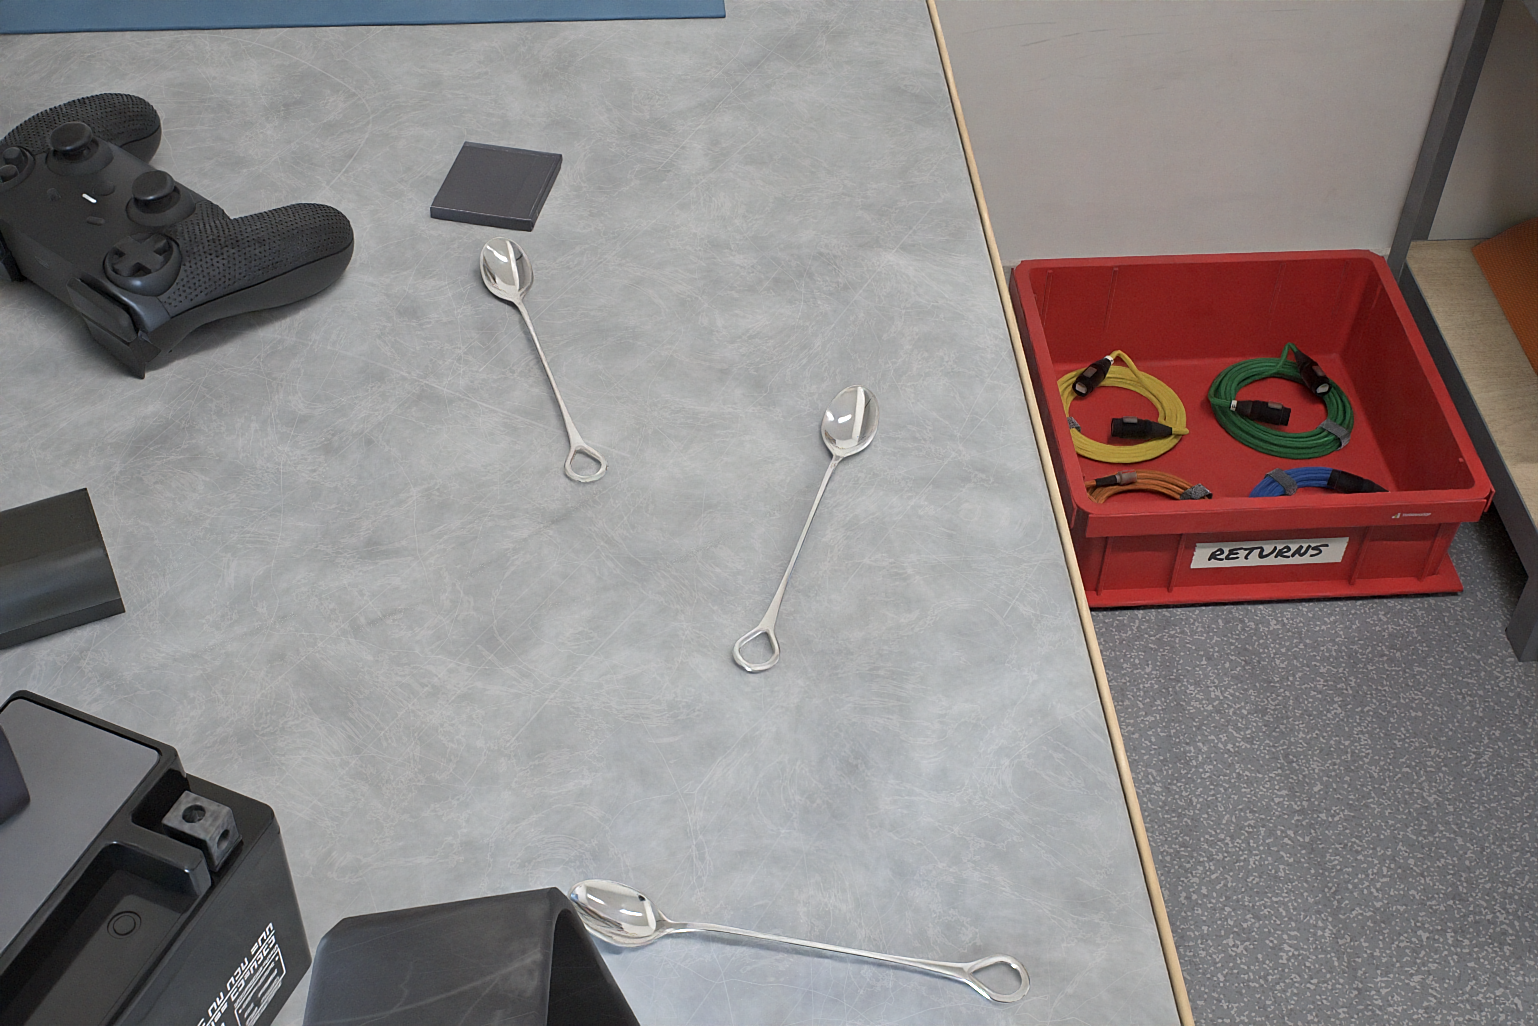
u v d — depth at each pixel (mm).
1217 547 1895
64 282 802
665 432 784
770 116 940
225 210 880
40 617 688
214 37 978
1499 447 1934
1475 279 2119
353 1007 412
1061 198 2107
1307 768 1804
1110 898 635
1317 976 1651
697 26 994
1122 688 1866
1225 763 1806
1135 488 2033
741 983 611
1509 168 2124
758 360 816
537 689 691
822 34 991
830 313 838
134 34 979
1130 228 2143
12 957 506
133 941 525
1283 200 2131
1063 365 2177
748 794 661
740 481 766
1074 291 2112
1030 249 2153
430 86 952
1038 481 769
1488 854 1741
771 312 838
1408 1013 1628
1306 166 2102
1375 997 1638
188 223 798
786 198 895
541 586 725
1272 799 1779
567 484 763
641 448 778
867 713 686
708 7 1002
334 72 959
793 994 608
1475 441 1980
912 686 695
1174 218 2138
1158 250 2167
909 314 839
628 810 656
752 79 962
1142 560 1902
